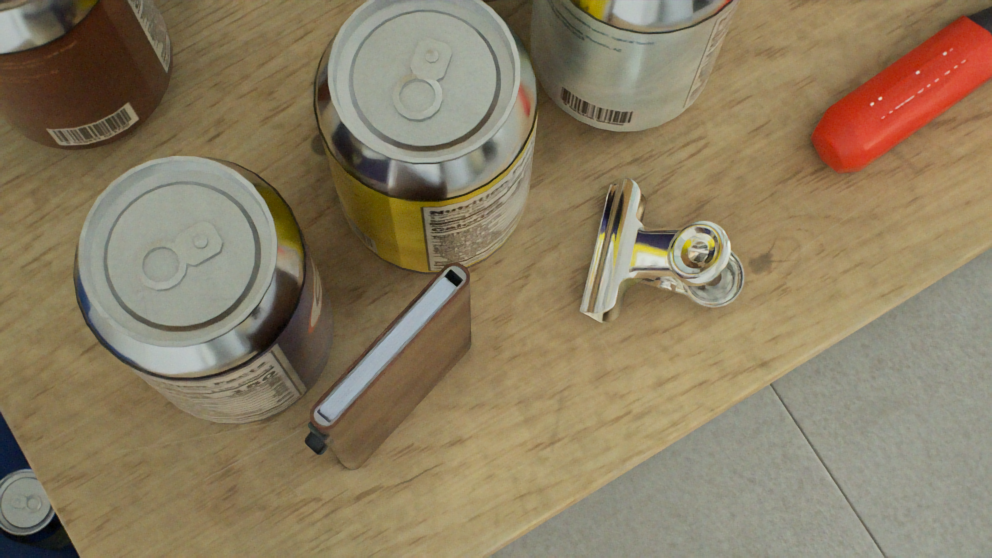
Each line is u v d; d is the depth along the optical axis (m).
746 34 0.578
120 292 0.432
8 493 1.308
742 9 0.580
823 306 0.554
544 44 0.523
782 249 0.558
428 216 0.469
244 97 0.570
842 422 1.452
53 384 0.544
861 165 0.553
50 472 0.537
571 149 0.566
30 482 1.310
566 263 0.556
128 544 0.531
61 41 0.466
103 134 0.541
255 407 0.503
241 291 0.433
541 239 0.558
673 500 1.433
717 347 0.550
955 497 1.437
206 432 0.541
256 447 0.540
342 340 0.549
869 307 0.554
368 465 0.539
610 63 0.494
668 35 0.469
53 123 0.523
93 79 0.500
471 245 0.514
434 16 0.453
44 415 0.541
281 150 0.565
